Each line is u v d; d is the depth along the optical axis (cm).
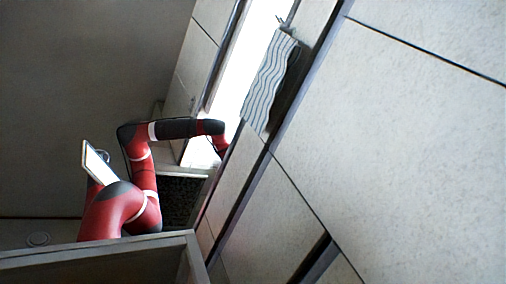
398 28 46.6
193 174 188.2
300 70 65.9
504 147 33.3
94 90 217.3
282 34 65.6
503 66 34.4
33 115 211.6
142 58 216.9
